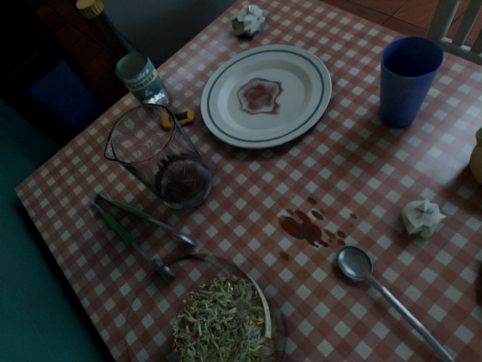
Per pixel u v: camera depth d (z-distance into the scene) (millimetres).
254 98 611
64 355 432
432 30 888
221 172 564
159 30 934
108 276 528
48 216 612
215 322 414
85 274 540
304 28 667
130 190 593
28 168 965
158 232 542
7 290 445
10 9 1643
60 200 622
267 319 308
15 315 418
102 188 610
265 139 550
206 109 610
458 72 539
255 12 678
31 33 1613
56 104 1613
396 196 475
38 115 1939
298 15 688
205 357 395
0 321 389
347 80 585
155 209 563
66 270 552
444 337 389
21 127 1337
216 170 568
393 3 1657
